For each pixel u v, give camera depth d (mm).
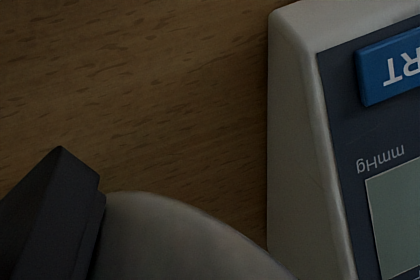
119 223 72
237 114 250
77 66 205
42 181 69
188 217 70
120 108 223
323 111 214
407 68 216
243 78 239
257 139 265
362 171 226
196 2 208
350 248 235
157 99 227
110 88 216
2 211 74
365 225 233
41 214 63
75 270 63
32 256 58
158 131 238
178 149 248
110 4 196
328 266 247
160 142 242
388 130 225
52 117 213
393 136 227
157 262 66
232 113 248
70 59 202
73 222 65
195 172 261
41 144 218
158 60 217
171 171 255
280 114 237
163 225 69
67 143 223
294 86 218
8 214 71
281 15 215
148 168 248
